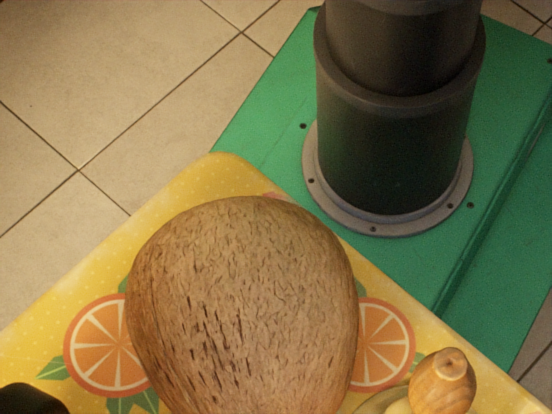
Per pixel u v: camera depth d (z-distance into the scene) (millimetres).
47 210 1401
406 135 968
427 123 957
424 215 1131
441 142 1005
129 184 1420
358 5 830
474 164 1168
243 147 1294
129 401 520
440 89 931
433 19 830
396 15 822
